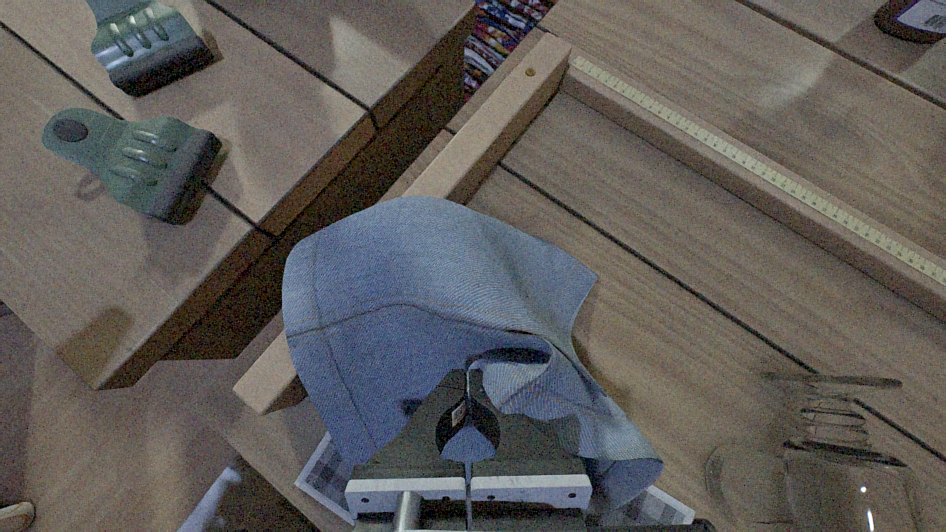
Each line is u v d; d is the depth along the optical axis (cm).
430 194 26.0
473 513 11.7
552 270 27.7
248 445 26.0
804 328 28.8
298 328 22.7
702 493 25.6
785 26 40.5
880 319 29.1
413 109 37.0
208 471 98.3
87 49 30.2
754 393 27.4
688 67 35.5
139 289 24.9
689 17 37.2
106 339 24.0
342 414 24.6
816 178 32.5
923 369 28.1
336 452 25.6
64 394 103.0
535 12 75.1
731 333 28.6
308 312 22.8
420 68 31.2
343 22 31.3
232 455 99.5
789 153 33.1
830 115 34.3
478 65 97.5
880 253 28.2
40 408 102.0
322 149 28.0
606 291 29.4
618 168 32.4
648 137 32.6
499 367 16.8
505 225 26.3
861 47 39.0
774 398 27.4
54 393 103.1
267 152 27.9
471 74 106.5
